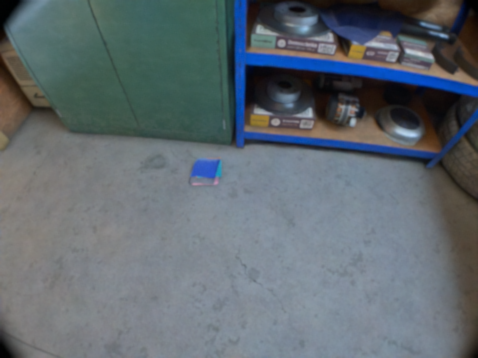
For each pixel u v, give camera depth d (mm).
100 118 1180
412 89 1321
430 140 1143
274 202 1089
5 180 1135
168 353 780
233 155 1227
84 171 1167
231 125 1184
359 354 779
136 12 741
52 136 1293
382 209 1075
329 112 1102
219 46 821
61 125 1338
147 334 809
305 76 1361
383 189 1131
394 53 790
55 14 746
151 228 1018
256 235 1007
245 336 814
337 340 805
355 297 881
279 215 1056
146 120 1161
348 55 818
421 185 1145
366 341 800
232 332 820
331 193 1117
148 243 984
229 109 1060
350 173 1177
